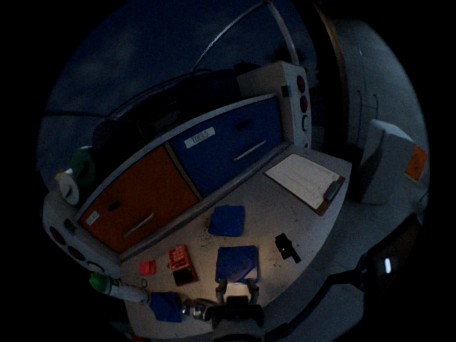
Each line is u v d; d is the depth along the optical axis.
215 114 0.384
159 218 0.392
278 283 0.167
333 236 0.661
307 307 0.088
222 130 0.431
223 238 0.321
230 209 0.352
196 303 0.128
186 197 0.440
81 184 0.152
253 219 0.348
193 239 0.339
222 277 0.198
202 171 0.444
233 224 0.315
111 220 0.253
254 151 0.570
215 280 0.194
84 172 0.160
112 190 0.247
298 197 0.349
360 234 0.489
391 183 0.328
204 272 0.236
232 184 0.519
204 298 0.165
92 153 0.184
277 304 0.179
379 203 0.505
